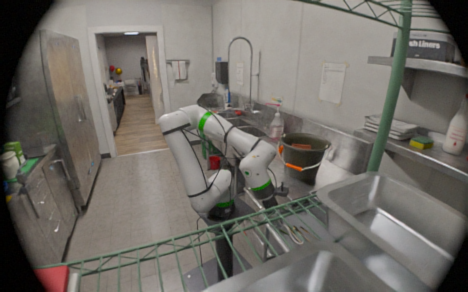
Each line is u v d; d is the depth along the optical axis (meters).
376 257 0.237
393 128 0.917
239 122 2.757
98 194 2.625
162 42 3.331
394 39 0.856
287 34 1.846
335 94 1.485
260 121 2.464
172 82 3.653
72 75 2.272
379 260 0.233
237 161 2.083
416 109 1.004
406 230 0.316
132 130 5.128
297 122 1.855
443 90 0.862
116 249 1.839
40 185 1.458
